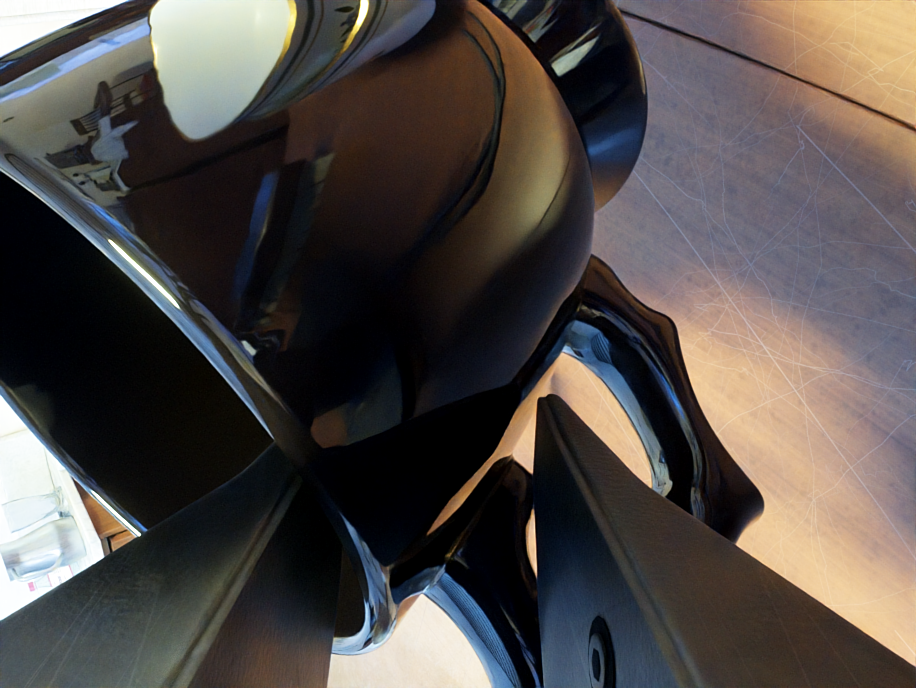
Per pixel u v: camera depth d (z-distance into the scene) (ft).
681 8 0.634
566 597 0.251
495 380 0.288
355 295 0.234
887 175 0.531
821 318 0.611
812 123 0.569
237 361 0.209
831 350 0.611
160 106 0.228
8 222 0.403
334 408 0.225
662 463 0.402
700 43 0.631
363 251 0.239
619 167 0.488
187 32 0.256
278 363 0.215
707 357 0.722
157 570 0.186
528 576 0.327
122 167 0.212
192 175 0.218
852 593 0.649
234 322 0.209
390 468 0.244
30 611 0.167
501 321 0.286
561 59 0.430
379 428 0.238
